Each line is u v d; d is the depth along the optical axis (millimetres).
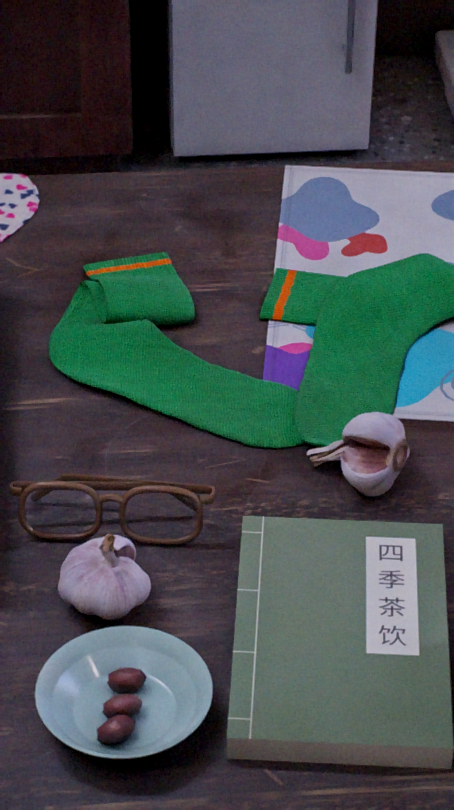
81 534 1234
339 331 1404
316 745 1085
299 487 1281
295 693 1111
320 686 1116
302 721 1095
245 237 1517
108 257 1494
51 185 1576
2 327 1421
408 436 1324
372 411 1338
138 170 2950
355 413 1336
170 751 1100
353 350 1394
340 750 1086
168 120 3016
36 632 1174
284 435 1318
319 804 1070
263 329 1421
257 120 2913
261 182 1582
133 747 1095
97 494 1224
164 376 1370
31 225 1529
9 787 1078
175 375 1371
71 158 2867
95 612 1167
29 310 1438
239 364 1387
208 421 1330
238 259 1493
